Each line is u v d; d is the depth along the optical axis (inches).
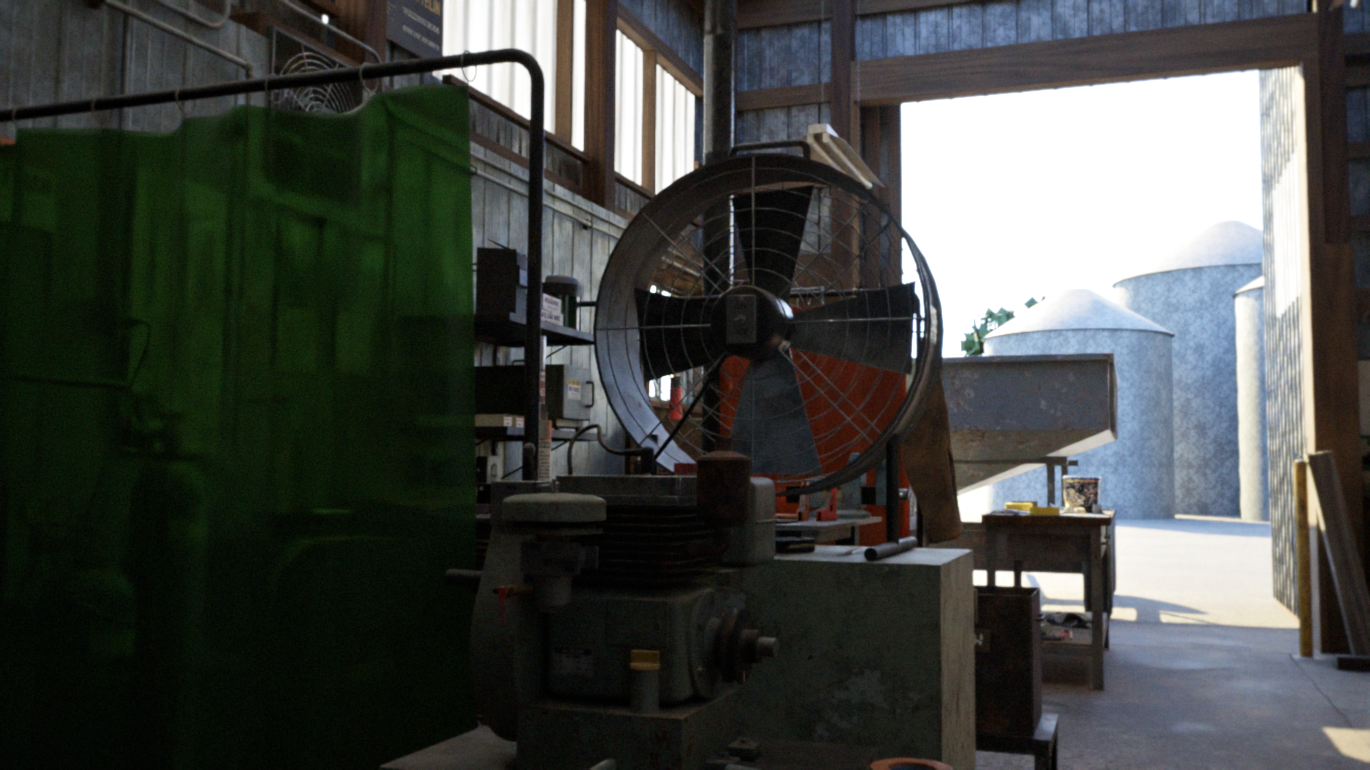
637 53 302.38
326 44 184.65
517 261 186.75
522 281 187.86
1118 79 317.52
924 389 84.26
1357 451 289.64
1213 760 179.45
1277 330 374.64
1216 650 293.38
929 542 192.92
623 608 64.29
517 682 64.06
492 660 64.26
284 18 176.22
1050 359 348.01
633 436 85.88
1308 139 298.24
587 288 253.32
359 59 181.89
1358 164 403.60
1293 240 333.79
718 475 64.24
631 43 298.83
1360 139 403.95
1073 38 319.31
